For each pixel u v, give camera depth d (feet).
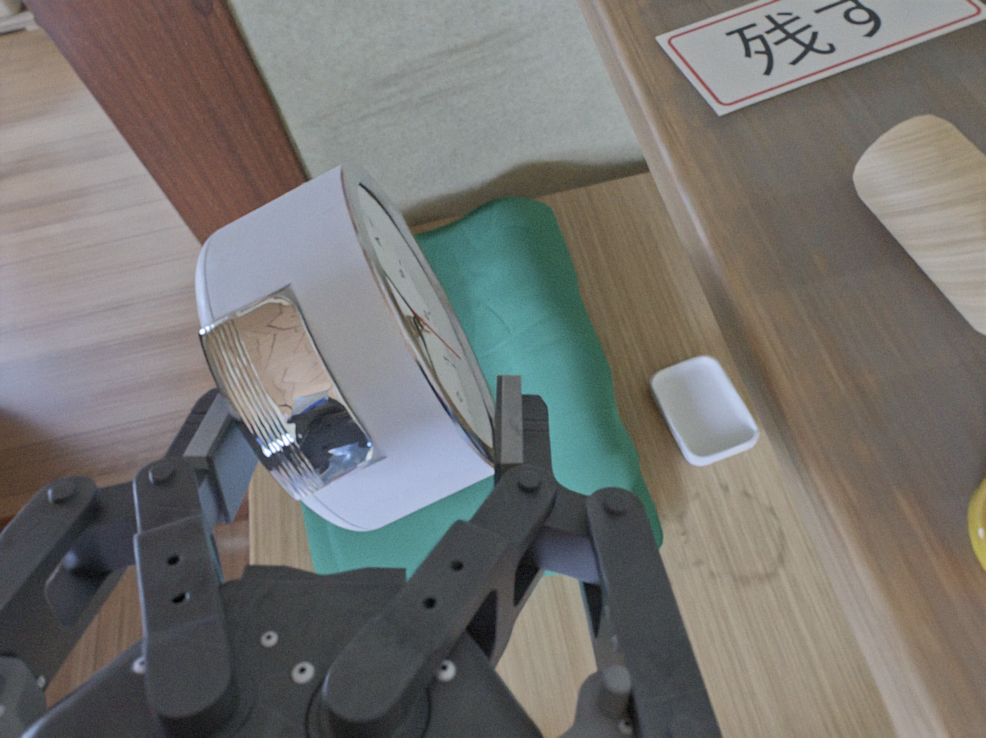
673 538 1.721
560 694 1.577
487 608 0.458
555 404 1.731
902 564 0.457
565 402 1.729
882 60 0.688
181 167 2.053
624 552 0.452
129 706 0.370
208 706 0.342
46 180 6.121
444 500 1.728
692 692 0.376
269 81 1.906
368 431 0.557
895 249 0.578
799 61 0.694
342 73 1.928
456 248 2.183
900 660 0.434
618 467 1.642
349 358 0.539
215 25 1.727
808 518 0.518
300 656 0.394
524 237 2.077
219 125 1.960
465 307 2.063
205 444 0.536
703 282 0.632
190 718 0.340
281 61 1.865
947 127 0.537
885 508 0.476
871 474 0.488
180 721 0.339
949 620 0.438
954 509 0.469
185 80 1.831
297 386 0.540
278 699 0.374
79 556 0.496
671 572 1.681
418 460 0.583
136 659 0.391
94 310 5.327
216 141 2.001
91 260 5.589
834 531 0.480
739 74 0.695
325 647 0.398
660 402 1.856
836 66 0.685
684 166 0.649
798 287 0.570
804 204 0.611
